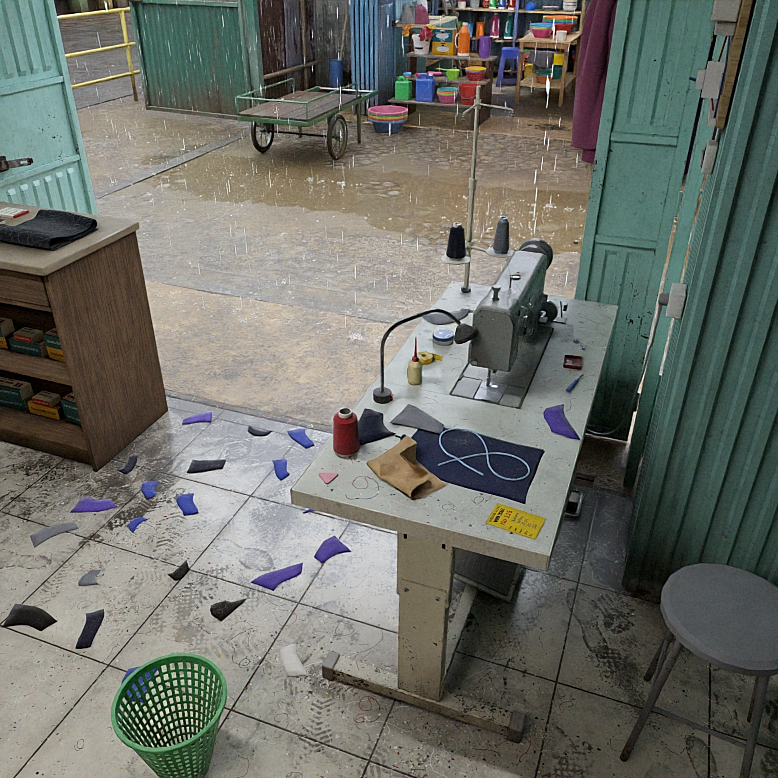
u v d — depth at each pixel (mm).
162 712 1982
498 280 1947
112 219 2811
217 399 3316
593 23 2391
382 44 8208
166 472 2865
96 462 2848
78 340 2631
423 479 1581
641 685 2057
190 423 3153
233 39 7658
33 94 3316
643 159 2499
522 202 5855
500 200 5899
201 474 2855
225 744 1904
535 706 2000
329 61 8655
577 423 1805
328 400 3311
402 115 7733
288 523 2619
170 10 7853
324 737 1921
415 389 1938
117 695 1717
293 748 1895
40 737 1919
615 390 2951
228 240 5083
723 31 1713
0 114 3171
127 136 7697
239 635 2200
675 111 2390
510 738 1904
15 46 3171
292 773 1838
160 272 4593
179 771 1711
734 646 1583
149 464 2908
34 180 3415
